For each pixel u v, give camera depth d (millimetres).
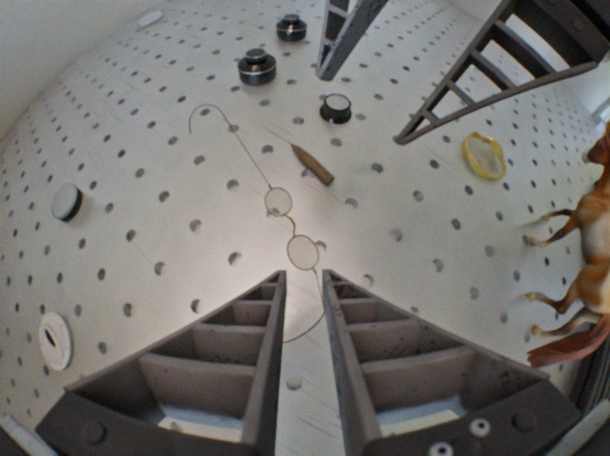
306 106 266
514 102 320
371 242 212
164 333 175
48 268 181
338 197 226
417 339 58
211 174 228
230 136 246
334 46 92
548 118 326
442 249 213
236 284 194
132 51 321
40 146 241
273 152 240
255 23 345
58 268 183
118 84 284
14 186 214
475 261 210
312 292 195
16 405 104
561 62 389
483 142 278
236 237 208
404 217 222
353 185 231
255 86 276
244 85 276
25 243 187
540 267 210
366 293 78
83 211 208
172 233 206
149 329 174
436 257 210
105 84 286
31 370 133
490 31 54
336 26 93
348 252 208
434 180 239
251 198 221
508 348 178
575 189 262
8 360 126
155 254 198
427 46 350
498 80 61
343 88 281
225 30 335
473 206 232
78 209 201
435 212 226
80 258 190
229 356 58
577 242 226
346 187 230
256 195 223
